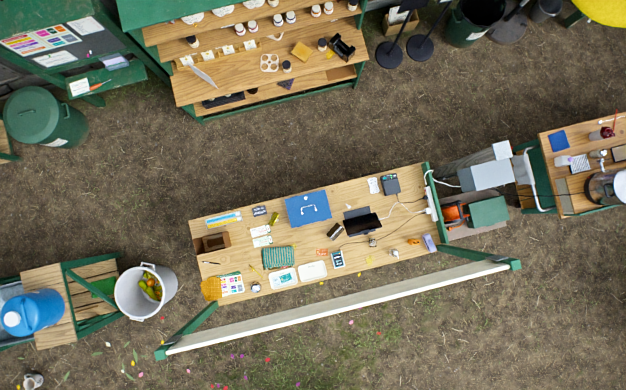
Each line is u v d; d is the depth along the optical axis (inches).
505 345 157.15
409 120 160.29
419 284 80.35
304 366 156.83
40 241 158.49
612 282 158.04
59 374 156.62
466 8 155.25
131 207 159.00
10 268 158.10
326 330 157.34
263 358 156.93
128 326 157.33
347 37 128.69
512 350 157.08
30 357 156.85
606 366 156.85
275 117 160.30
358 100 160.56
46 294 110.40
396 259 123.06
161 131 160.08
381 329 157.36
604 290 157.93
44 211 158.92
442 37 161.51
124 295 144.38
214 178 159.42
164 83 160.77
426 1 121.98
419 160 159.73
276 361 156.90
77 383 156.51
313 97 160.59
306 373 156.74
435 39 161.48
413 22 154.37
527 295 157.85
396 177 121.20
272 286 122.48
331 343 157.16
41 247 158.41
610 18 78.28
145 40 105.46
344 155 159.78
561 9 162.00
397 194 122.31
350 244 123.21
